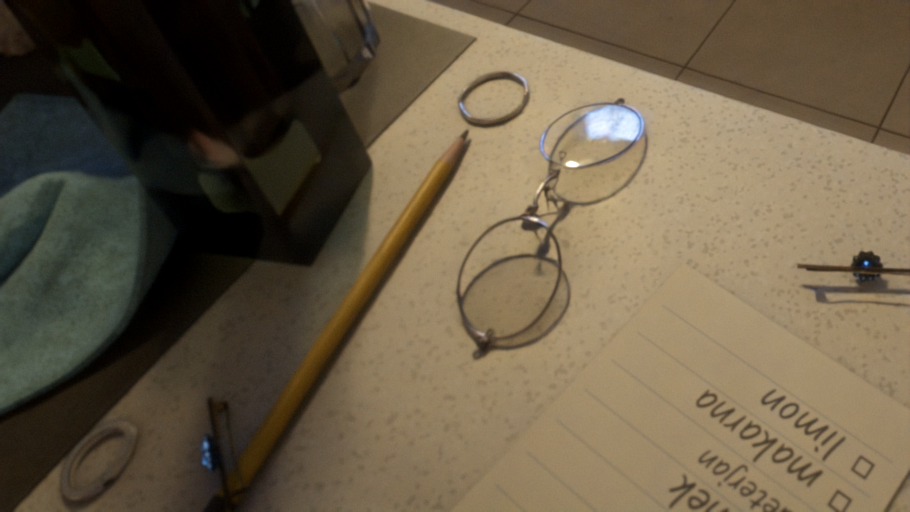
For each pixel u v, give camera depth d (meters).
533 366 0.301
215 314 0.314
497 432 0.284
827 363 0.300
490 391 0.294
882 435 0.282
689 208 0.349
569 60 0.410
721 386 0.295
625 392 0.293
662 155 0.369
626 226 0.343
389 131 0.379
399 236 0.333
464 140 0.371
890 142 1.349
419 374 0.298
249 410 0.288
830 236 0.339
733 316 0.313
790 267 0.329
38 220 0.322
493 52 0.415
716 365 0.300
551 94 0.395
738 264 0.331
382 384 0.296
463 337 0.309
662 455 0.278
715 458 0.277
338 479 0.272
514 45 0.418
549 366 0.301
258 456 0.272
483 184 0.358
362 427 0.285
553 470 0.274
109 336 0.298
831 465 0.275
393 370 0.299
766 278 0.326
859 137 1.356
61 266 0.311
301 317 0.314
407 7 0.438
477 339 0.306
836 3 1.584
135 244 0.330
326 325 0.311
